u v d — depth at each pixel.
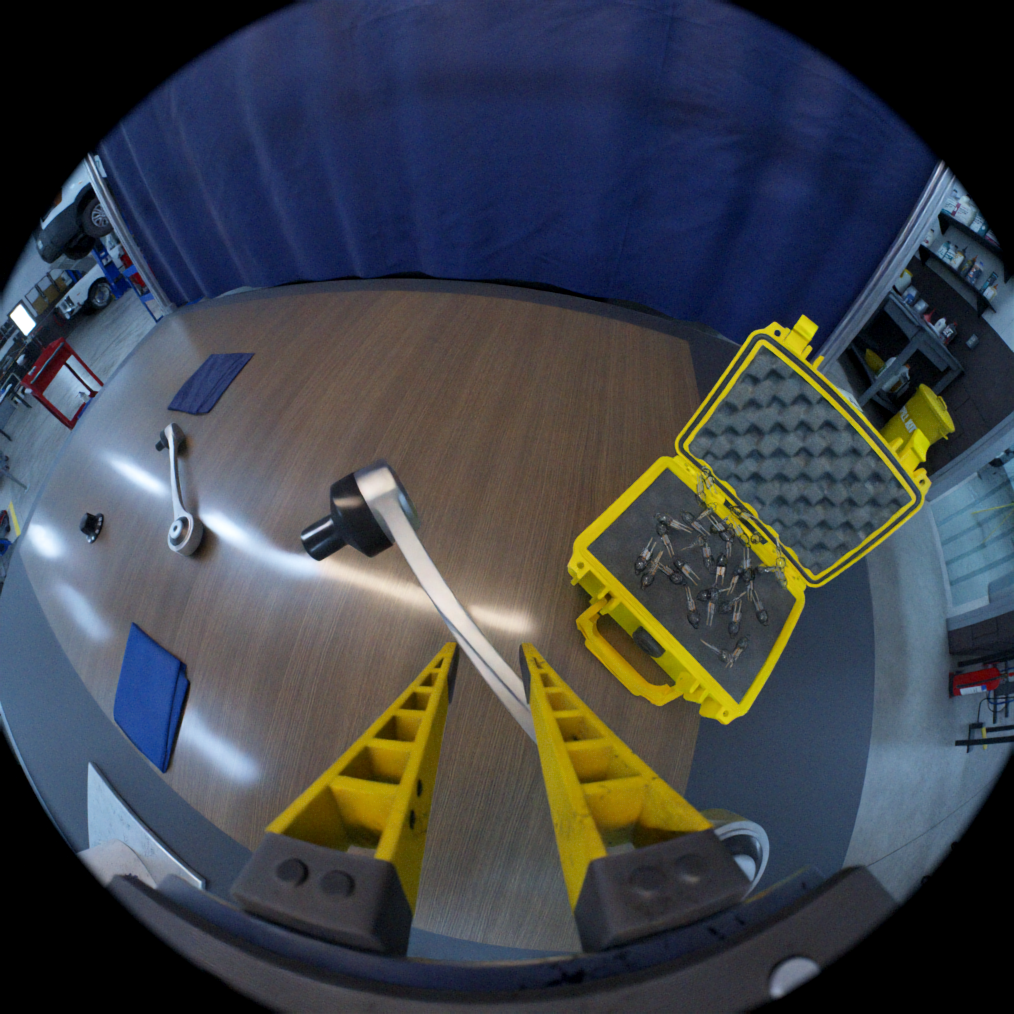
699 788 0.219
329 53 0.141
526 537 0.326
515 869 0.186
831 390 0.172
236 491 0.337
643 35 0.116
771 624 0.227
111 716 0.182
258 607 0.279
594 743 0.058
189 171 0.272
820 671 0.262
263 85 0.157
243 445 0.368
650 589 0.241
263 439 0.373
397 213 0.458
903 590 1.055
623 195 0.361
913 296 1.085
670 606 0.235
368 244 0.502
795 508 0.228
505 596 0.300
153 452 0.364
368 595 0.294
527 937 0.146
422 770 0.051
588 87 0.212
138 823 0.122
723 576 0.235
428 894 0.168
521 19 0.123
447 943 0.140
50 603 0.218
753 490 0.252
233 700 0.233
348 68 0.179
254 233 0.456
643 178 0.331
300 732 0.230
